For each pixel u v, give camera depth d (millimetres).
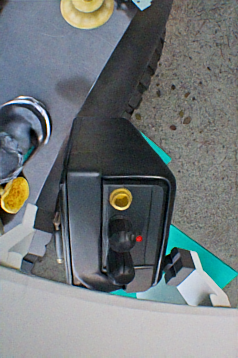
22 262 1285
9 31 365
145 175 128
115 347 80
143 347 84
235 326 109
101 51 402
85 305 89
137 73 558
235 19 1354
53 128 440
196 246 671
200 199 1800
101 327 84
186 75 1466
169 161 1660
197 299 143
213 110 1567
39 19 366
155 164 140
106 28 387
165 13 588
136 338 86
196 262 152
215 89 1518
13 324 70
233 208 1874
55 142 450
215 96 1535
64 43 388
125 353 79
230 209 1873
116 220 125
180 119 1561
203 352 91
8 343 65
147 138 1571
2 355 61
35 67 396
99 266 144
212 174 1738
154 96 1492
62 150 567
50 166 465
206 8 1315
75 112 435
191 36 1377
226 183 1782
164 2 594
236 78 1504
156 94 1489
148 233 136
